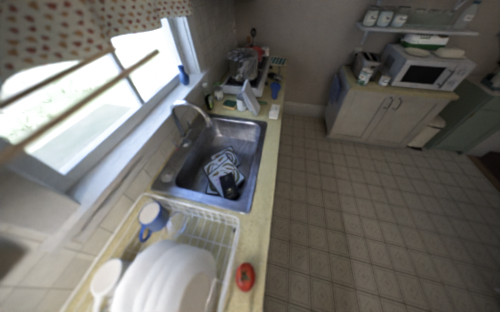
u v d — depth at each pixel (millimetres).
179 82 1048
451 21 1369
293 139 2050
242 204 715
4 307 385
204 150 1081
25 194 389
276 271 1162
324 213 1430
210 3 1178
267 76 1558
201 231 627
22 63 380
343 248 1251
